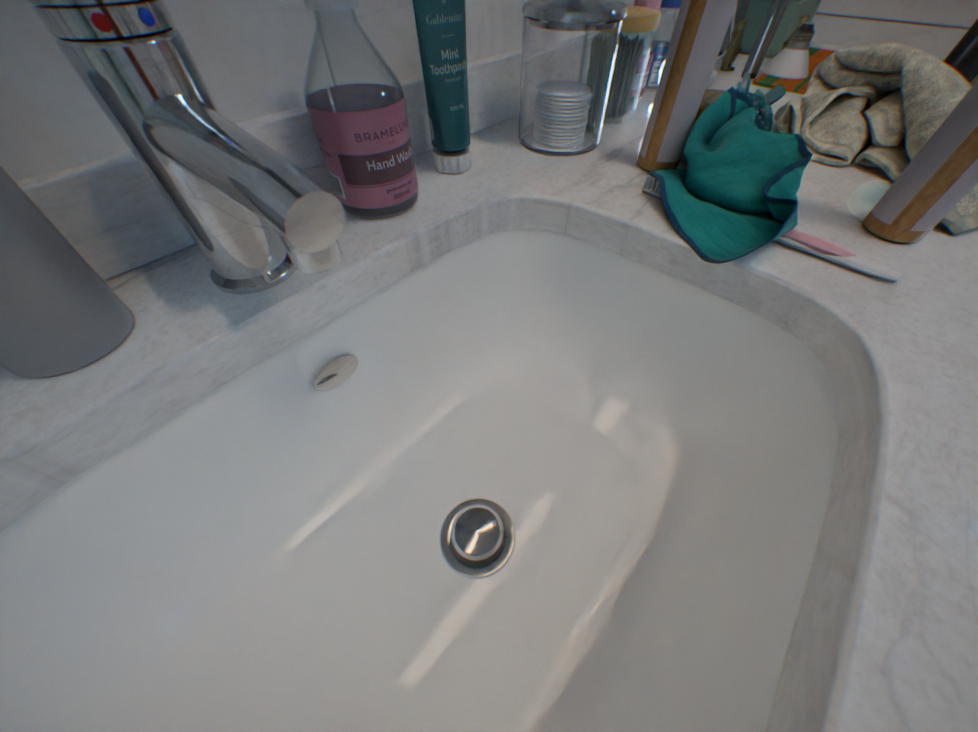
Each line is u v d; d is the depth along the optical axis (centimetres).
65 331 18.2
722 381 31.4
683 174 33.6
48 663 19.3
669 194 30.0
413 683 24.2
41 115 20.0
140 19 14.9
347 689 24.0
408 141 27.4
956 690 11.6
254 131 26.3
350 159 25.7
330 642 25.6
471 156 35.0
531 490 32.5
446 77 29.5
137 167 22.8
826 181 34.4
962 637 12.5
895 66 36.1
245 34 24.5
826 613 13.9
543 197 32.3
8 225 15.6
